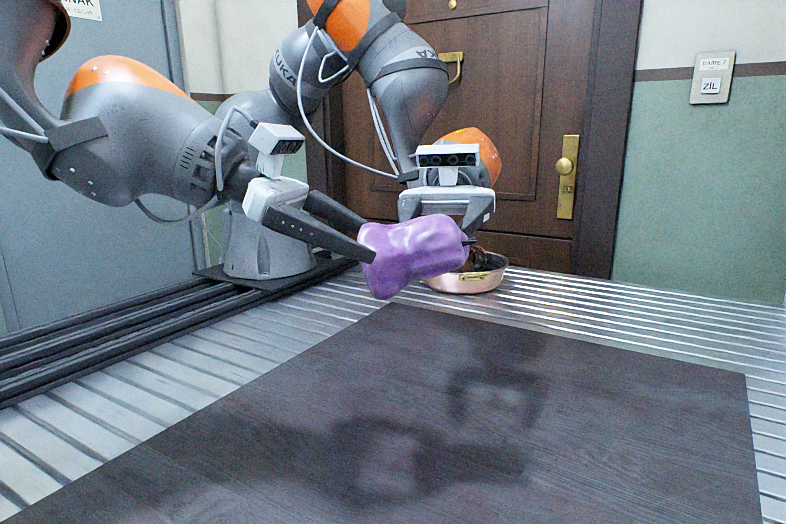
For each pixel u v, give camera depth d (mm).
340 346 927
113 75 517
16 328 1601
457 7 1607
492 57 1588
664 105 1303
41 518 527
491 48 1583
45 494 565
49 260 1667
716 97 1235
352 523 516
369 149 1909
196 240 2140
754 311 1083
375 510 533
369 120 1877
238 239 1231
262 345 941
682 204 1337
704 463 599
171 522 520
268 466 603
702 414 699
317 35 996
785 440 650
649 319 1042
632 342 937
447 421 690
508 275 1353
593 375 810
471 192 700
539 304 1135
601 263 1469
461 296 1194
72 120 494
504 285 1271
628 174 1387
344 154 1981
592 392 759
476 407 723
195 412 719
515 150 1623
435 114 917
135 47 1815
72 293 1745
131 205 1884
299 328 1024
